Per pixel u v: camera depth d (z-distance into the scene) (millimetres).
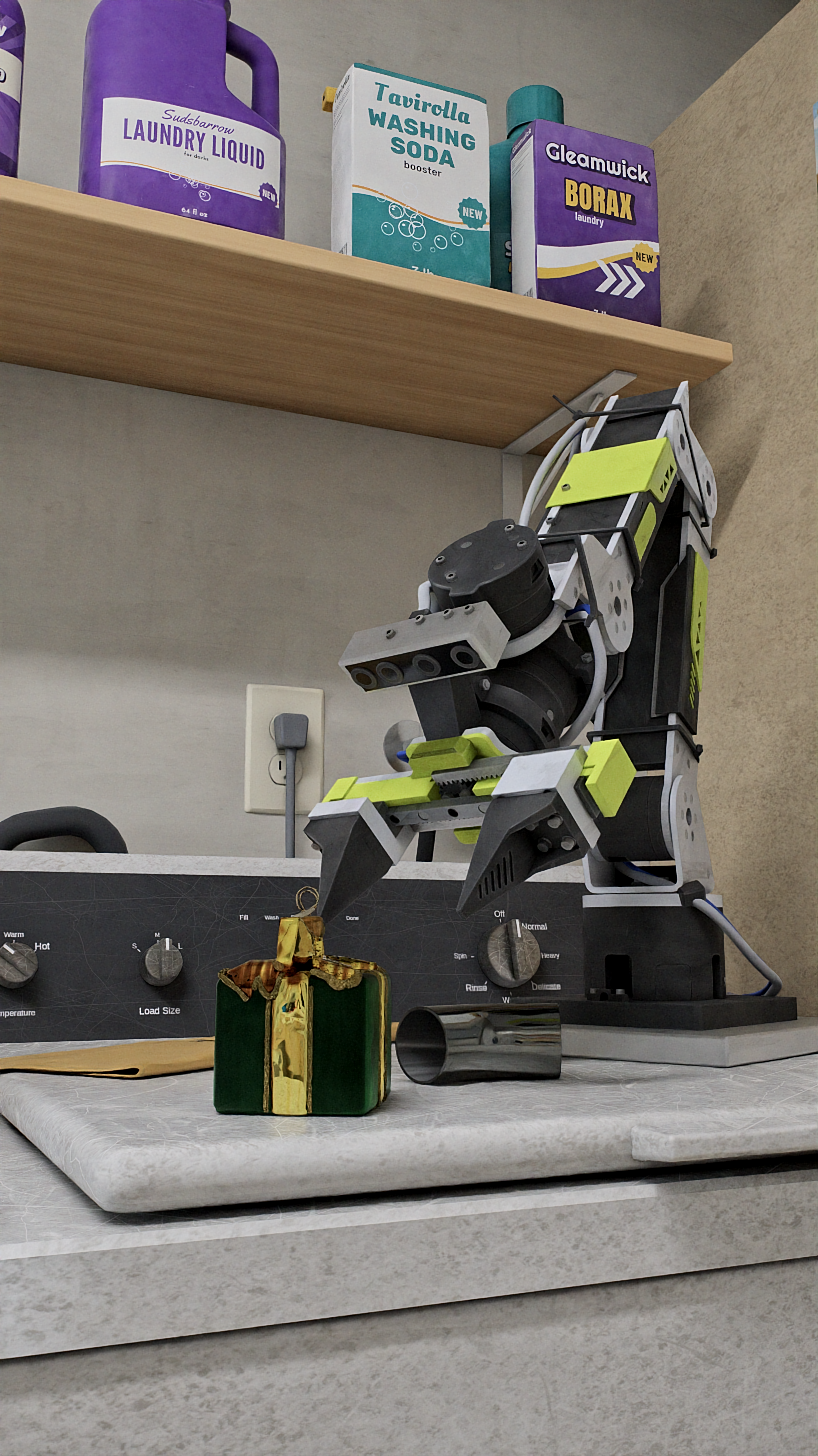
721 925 841
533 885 1199
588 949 874
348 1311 464
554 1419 494
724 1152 518
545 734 692
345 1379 464
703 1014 784
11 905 1000
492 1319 490
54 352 1171
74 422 1213
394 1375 471
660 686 888
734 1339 532
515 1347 492
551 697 702
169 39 1030
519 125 1277
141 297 1070
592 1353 505
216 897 1070
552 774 610
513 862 607
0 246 991
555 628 698
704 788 1303
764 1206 543
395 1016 1091
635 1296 516
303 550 1290
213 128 1032
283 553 1281
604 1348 507
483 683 682
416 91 1116
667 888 849
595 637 711
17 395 1194
